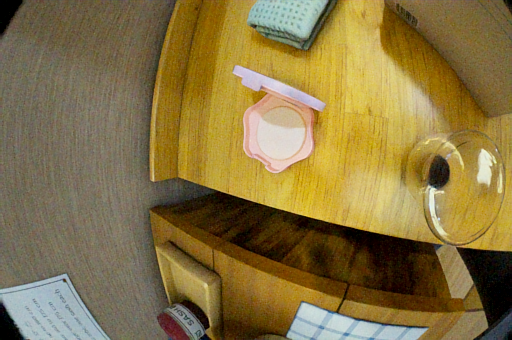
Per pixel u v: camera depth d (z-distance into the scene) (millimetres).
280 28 144
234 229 251
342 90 161
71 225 155
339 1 142
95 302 168
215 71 231
